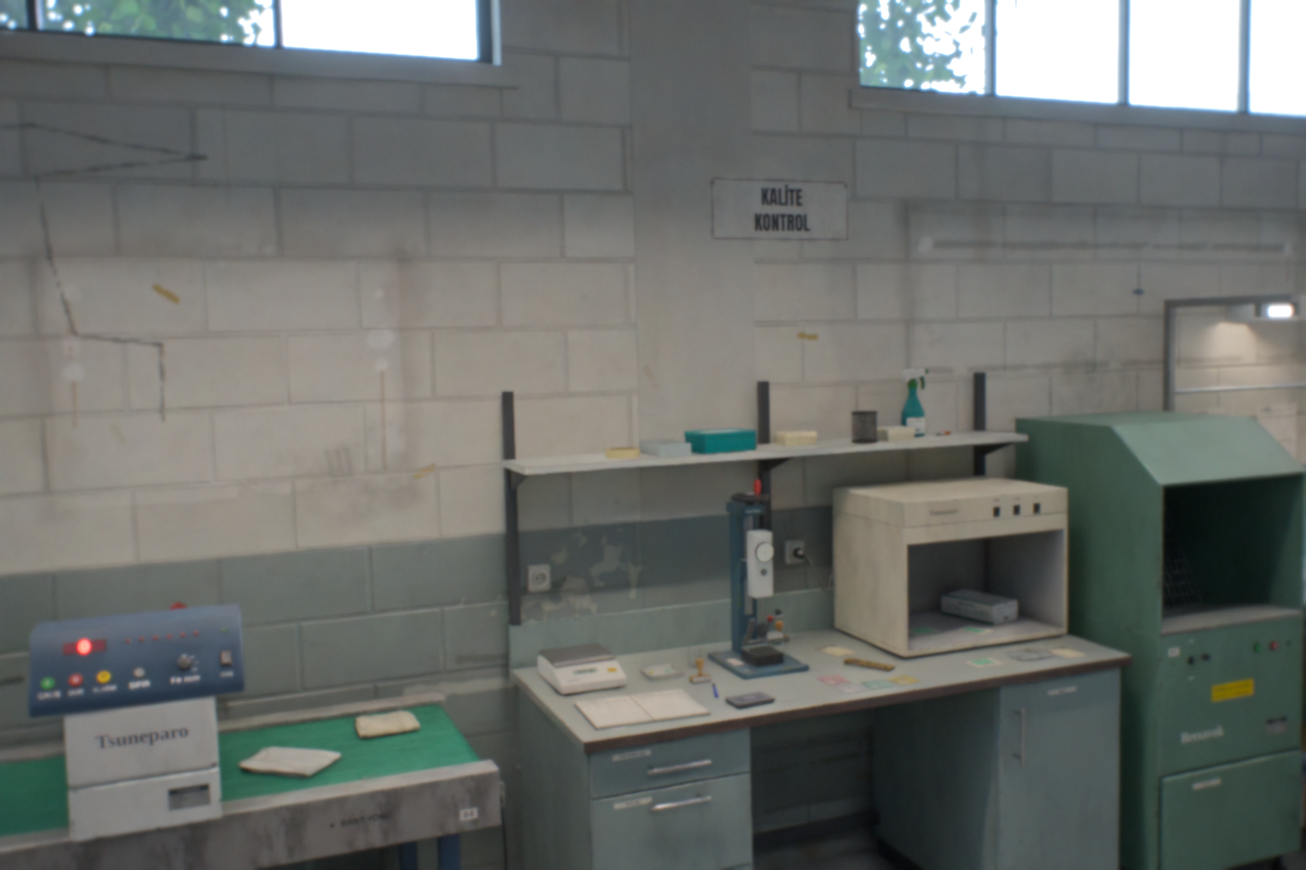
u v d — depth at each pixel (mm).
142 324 3036
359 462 3267
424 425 3328
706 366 3641
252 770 2698
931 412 3968
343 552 3267
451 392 3351
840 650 3548
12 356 2930
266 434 3169
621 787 2867
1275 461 3648
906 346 3917
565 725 2935
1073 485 3762
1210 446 3632
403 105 3246
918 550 3872
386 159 3239
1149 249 4277
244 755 2816
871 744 3967
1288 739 3694
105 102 2972
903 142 3857
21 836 2347
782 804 3852
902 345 3908
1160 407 4348
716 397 3661
